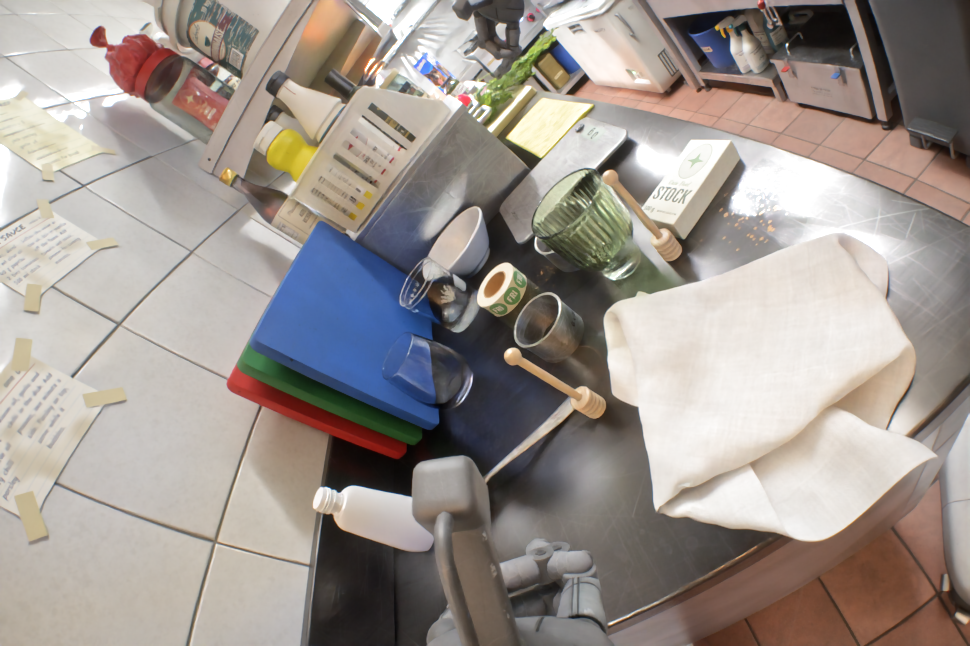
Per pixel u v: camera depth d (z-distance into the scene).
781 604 0.683
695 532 0.206
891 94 0.886
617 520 0.249
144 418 0.328
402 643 0.328
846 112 1.083
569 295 0.422
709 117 1.735
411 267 0.734
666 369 0.255
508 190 0.680
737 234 0.289
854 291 0.182
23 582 0.160
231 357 0.467
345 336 0.467
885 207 0.198
